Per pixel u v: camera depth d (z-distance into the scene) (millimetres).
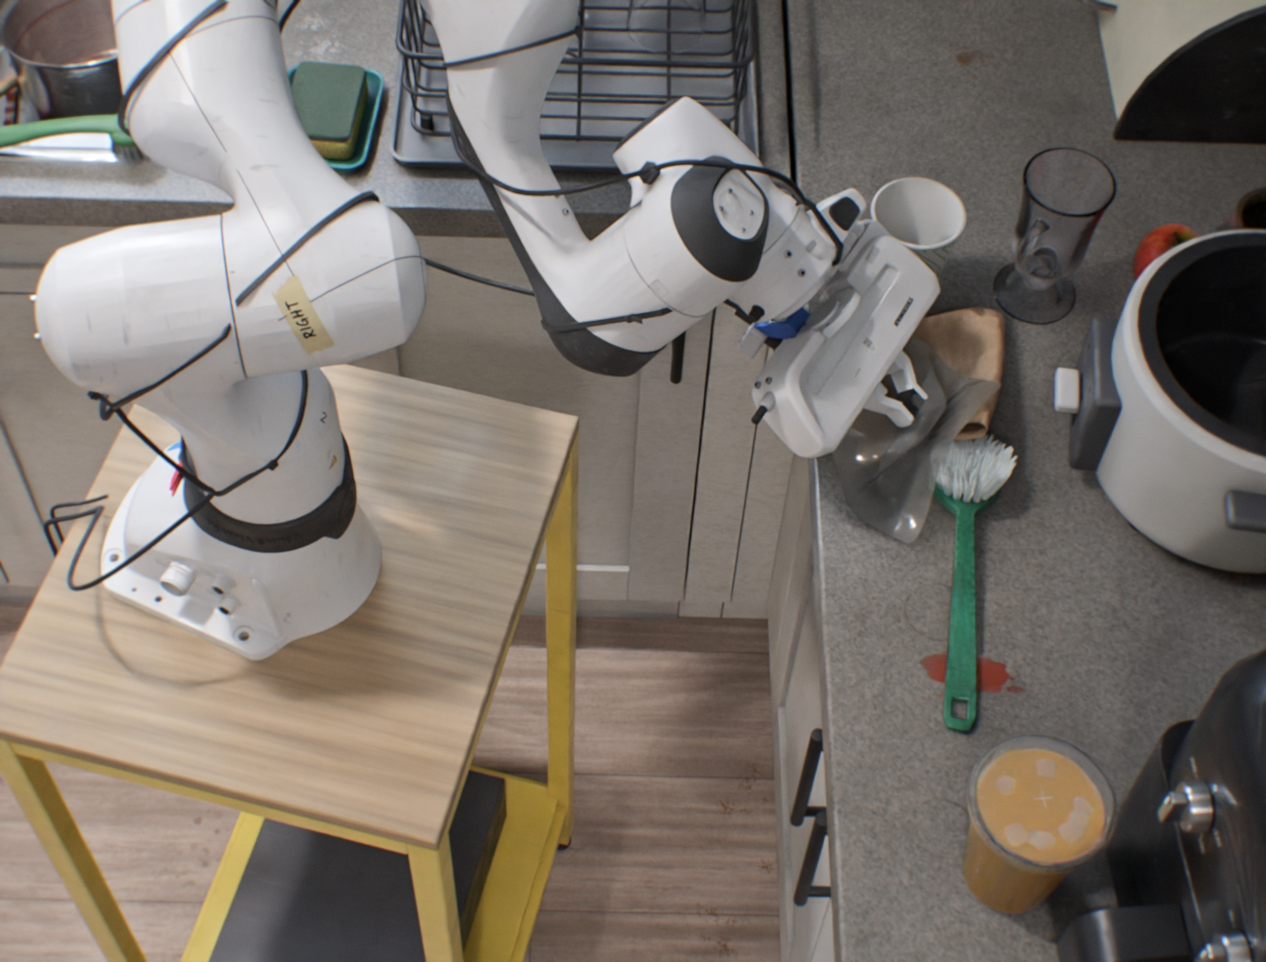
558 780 2163
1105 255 1704
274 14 1273
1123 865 1308
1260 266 1517
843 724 1426
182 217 1727
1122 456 1482
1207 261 1501
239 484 1327
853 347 1471
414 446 1591
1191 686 1453
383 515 1551
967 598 1475
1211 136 1779
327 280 1204
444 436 1598
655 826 2351
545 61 1364
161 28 1224
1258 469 1382
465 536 1541
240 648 1465
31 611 1489
